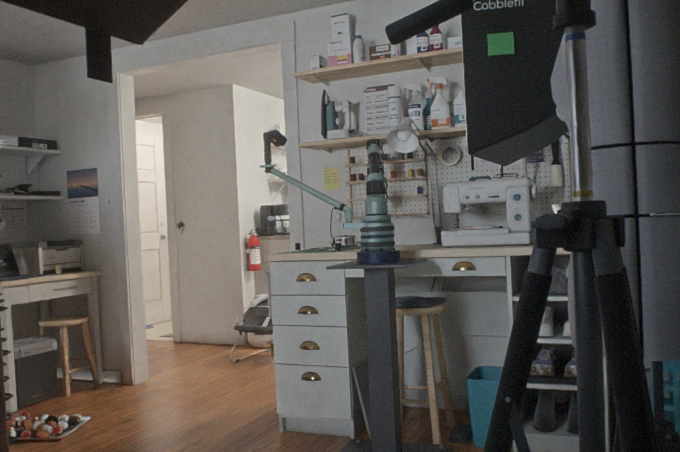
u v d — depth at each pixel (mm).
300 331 3066
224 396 3864
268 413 3474
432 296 3344
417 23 655
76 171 4398
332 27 3501
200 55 3940
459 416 3259
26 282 3788
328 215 3646
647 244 972
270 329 4626
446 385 3085
